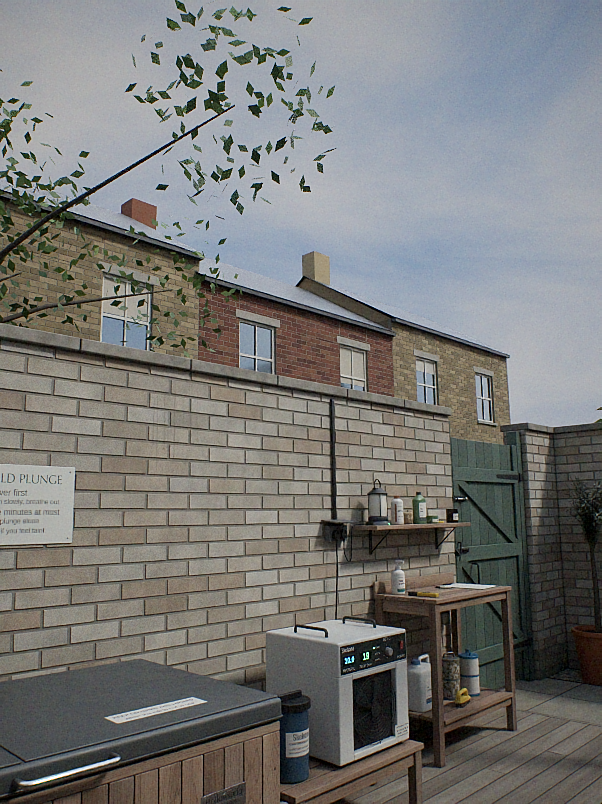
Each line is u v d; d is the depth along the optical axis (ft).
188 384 10.305
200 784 5.885
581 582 18.204
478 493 16.364
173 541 9.746
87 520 8.839
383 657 9.522
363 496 12.938
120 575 9.073
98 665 8.051
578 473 18.618
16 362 8.431
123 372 9.530
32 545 8.272
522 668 16.842
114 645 8.872
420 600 11.922
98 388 9.205
